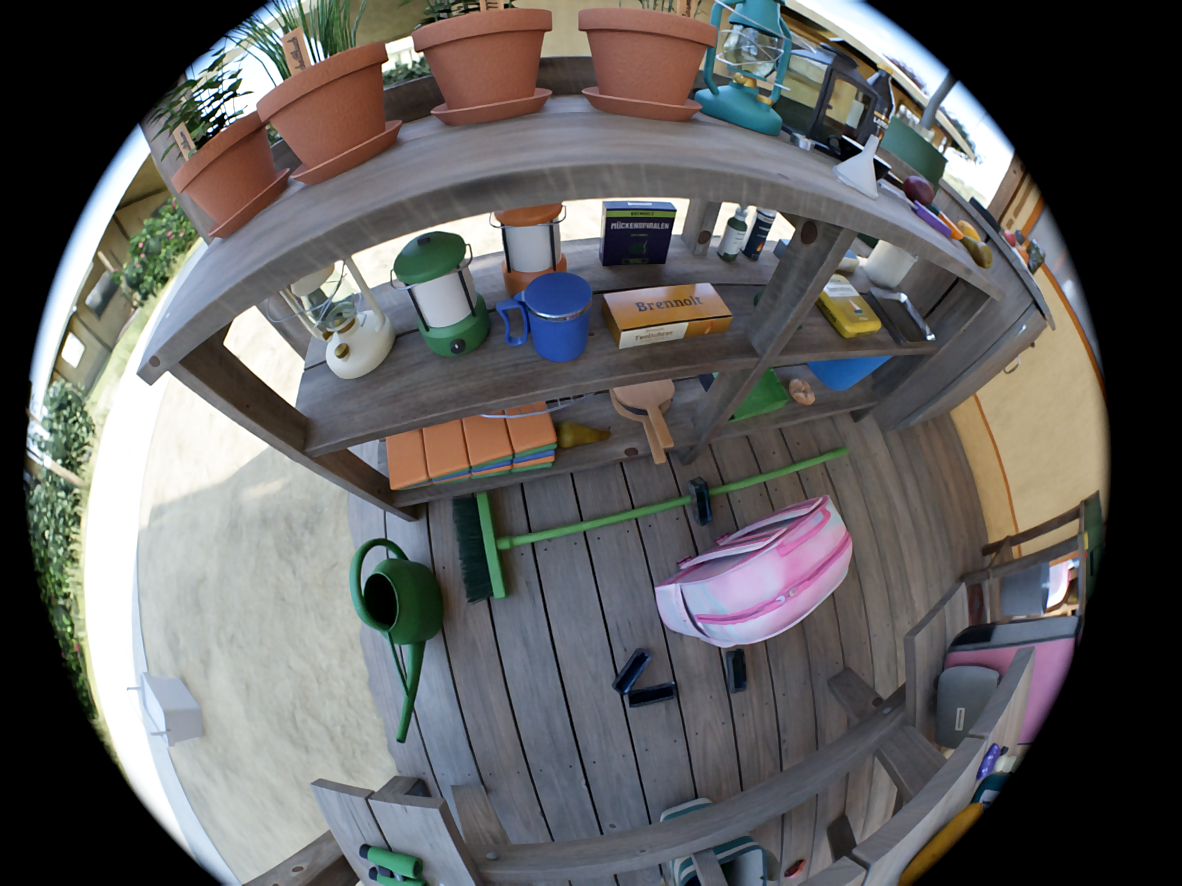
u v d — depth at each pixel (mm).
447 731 679
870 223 198
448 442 704
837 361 753
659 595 729
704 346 491
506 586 801
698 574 598
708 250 592
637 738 671
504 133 205
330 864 167
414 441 706
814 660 708
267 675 690
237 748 529
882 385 807
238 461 979
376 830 247
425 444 704
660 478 926
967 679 185
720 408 657
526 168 165
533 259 447
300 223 169
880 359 640
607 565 845
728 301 532
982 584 671
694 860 260
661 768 631
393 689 717
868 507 867
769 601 413
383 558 853
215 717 561
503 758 653
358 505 910
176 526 865
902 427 850
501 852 308
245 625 746
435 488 761
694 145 195
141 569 751
